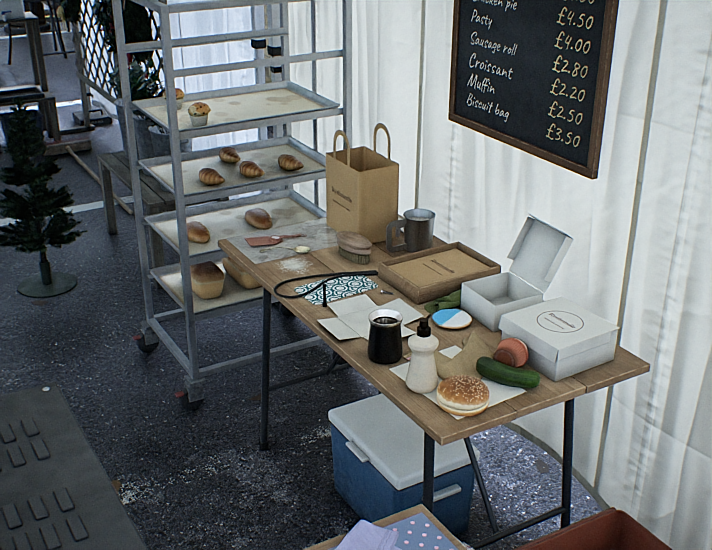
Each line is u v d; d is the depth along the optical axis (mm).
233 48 4183
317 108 3179
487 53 2552
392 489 2562
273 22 3700
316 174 3250
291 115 3112
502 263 2796
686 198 2120
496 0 2471
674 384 2274
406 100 3072
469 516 2755
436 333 2343
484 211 2808
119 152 4665
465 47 2632
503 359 2154
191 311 3179
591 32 2198
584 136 2295
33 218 4078
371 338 2198
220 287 3375
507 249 2763
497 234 2781
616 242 2368
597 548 2284
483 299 2357
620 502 2548
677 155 2117
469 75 2644
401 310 2439
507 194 2704
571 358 2137
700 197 2083
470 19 2584
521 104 2475
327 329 2340
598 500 2642
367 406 2845
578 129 2308
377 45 3131
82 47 5995
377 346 2190
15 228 4215
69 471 1008
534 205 2624
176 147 2923
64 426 1084
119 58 3205
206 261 3163
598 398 2564
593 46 2203
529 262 2445
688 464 2292
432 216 2794
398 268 2604
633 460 2466
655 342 2303
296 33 3645
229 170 3325
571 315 2244
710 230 2078
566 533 2194
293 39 3669
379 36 3108
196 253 3158
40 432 1073
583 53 2236
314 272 2665
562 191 2513
